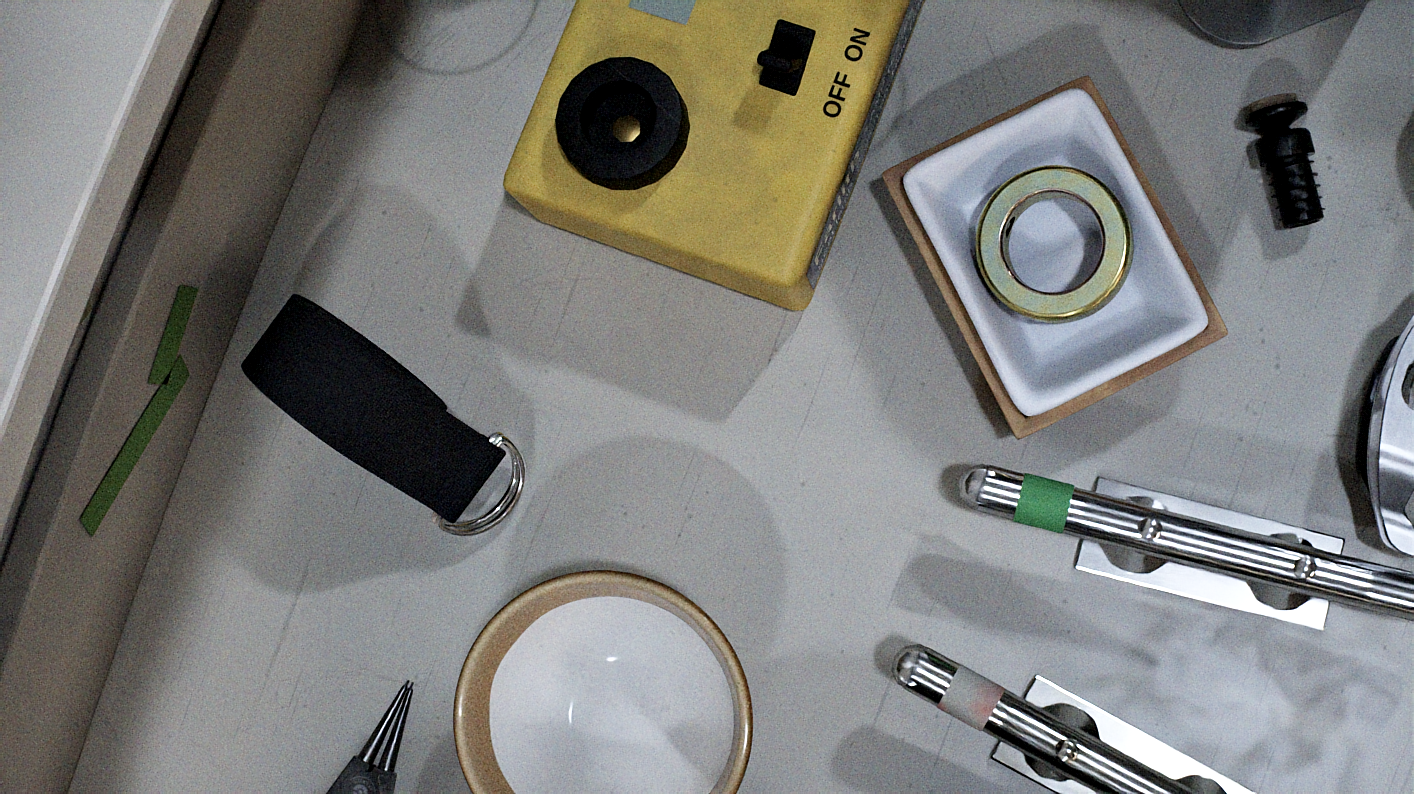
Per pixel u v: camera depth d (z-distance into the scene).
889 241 0.772
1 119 0.379
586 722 0.749
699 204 0.717
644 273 0.785
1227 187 0.754
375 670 0.781
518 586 0.777
